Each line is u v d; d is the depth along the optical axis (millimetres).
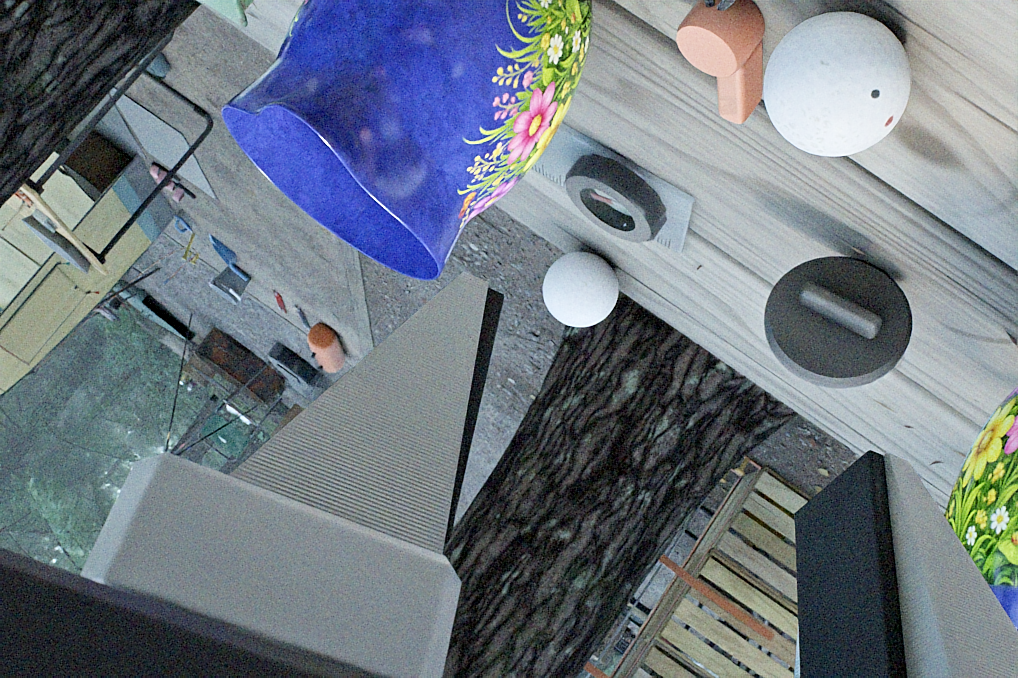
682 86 422
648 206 500
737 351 618
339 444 81
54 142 2076
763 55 375
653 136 469
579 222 599
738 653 3356
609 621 2614
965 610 99
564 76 377
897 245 424
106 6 2013
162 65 3737
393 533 77
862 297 439
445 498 81
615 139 493
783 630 3383
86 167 5569
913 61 332
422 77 345
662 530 2617
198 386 19488
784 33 358
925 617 97
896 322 433
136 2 2050
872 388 549
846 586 107
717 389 2582
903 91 314
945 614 97
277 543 67
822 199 429
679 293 598
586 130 502
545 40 364
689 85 419
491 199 386
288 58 361
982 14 299
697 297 588
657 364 2645
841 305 426
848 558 109
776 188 444
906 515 106
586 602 2539
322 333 6318
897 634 99
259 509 68
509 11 355
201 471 69
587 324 616
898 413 556
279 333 7953
